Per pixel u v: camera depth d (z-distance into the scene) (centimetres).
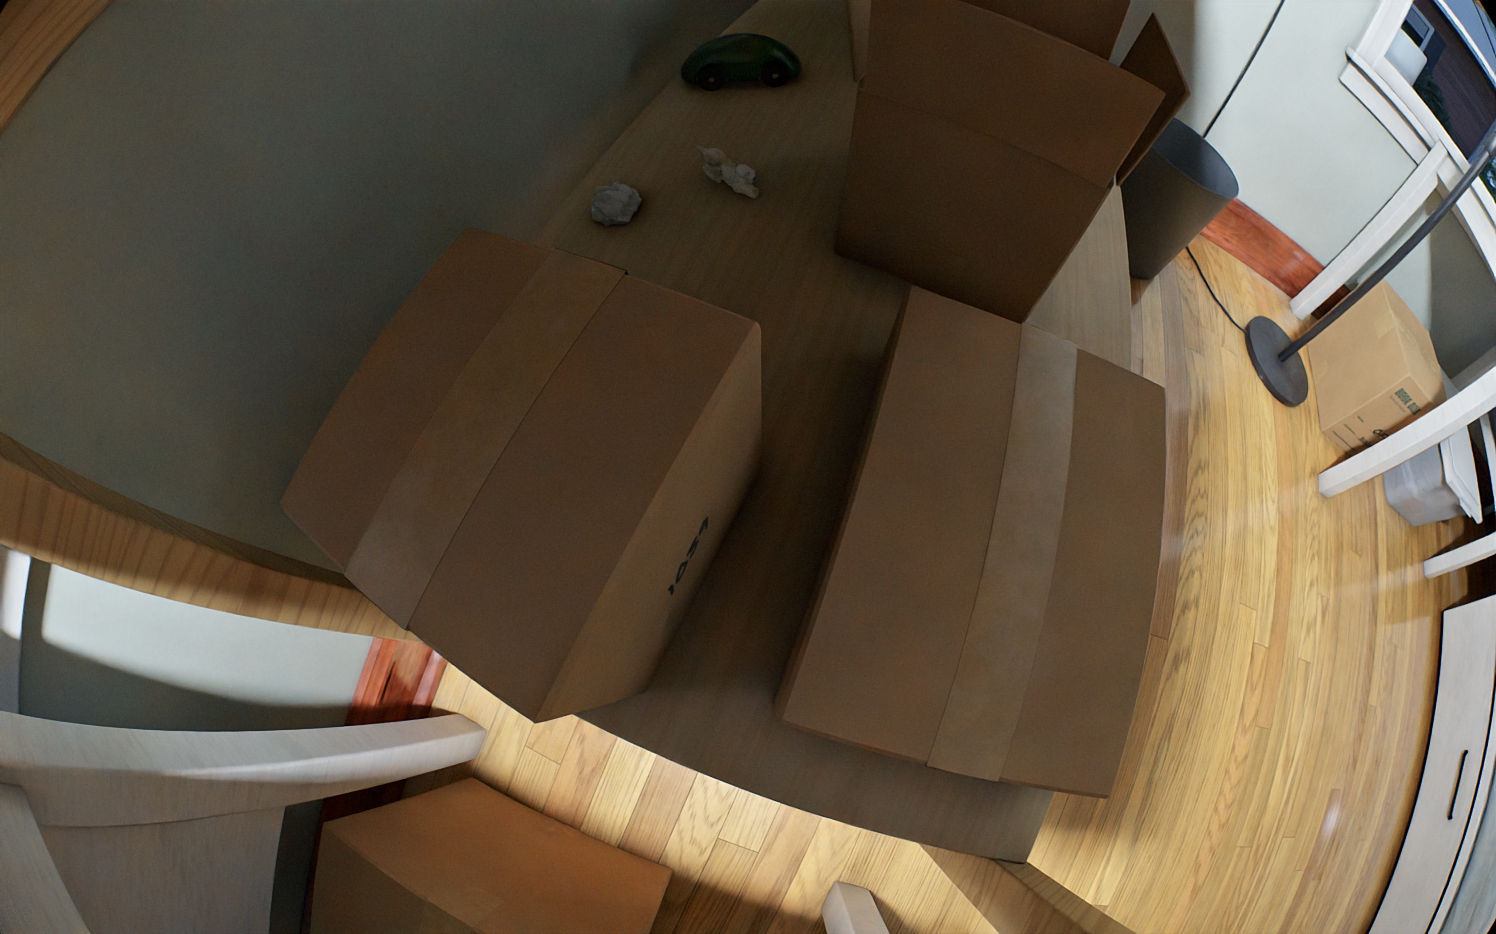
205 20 11.9
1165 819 53.5
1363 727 50.0
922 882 54.8
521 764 61.9
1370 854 36.1
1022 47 22.0
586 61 52.4
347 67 25.7
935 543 30.3
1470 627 36.5
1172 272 86.4
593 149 63.4
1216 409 75.6
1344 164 48.5
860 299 48.0
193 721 27.2
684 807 59.9
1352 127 40.0
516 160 50.9
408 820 41.3
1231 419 74.8
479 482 21.8
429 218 43.1
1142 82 19.3
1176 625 63.8
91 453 16.4
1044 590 29.0
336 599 35.7
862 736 26.9
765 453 43.3
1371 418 58.9
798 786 34.7
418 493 21.8
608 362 23.6
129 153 12.2
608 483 21.6
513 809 56.8
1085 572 29.2
